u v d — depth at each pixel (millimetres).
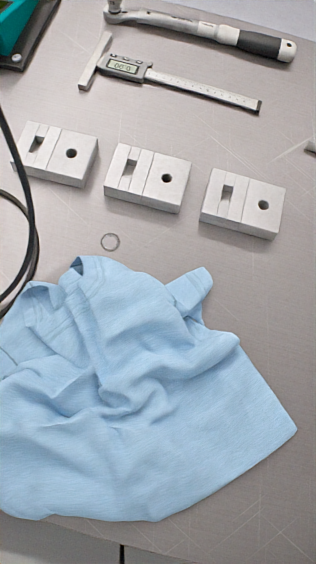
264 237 566
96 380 496
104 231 563
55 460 463
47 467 467
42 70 634
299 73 655
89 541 633
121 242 560
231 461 483
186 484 461
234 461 483
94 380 494
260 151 609
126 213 572
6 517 625
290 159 607
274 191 564
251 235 571
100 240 558
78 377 478
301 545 462
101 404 496
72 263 536
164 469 458
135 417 476
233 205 555
